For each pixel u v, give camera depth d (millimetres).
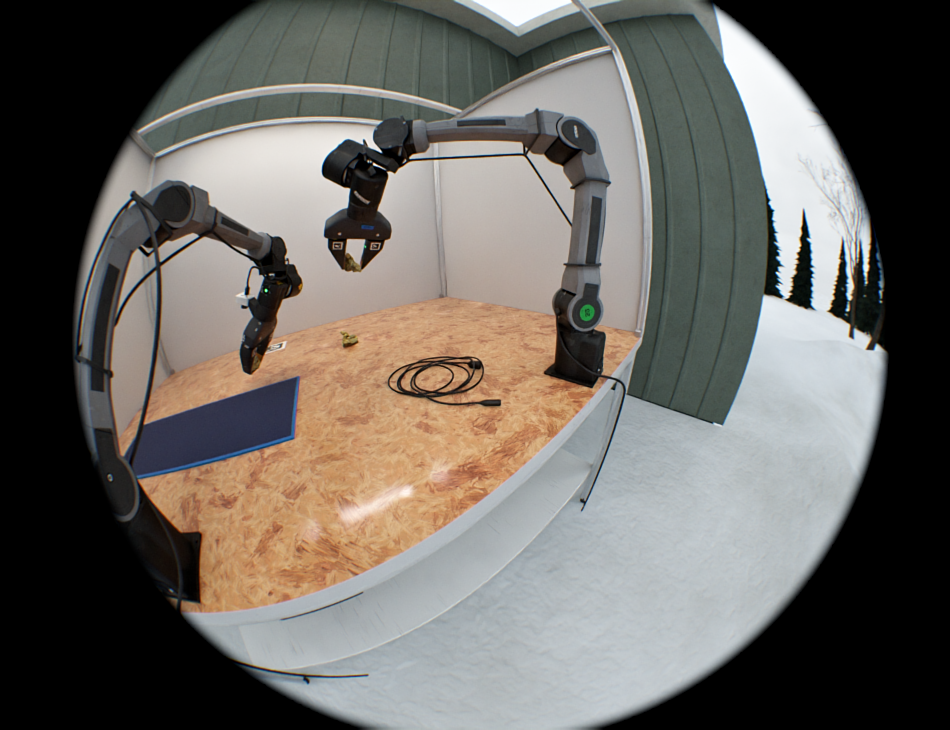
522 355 506
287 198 638
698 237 954
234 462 186
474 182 893
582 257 332
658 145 902
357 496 189
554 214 687
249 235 251
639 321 568
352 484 203
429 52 791
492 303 1023
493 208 865
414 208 1033
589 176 285
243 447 213
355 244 897
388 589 383
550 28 743
